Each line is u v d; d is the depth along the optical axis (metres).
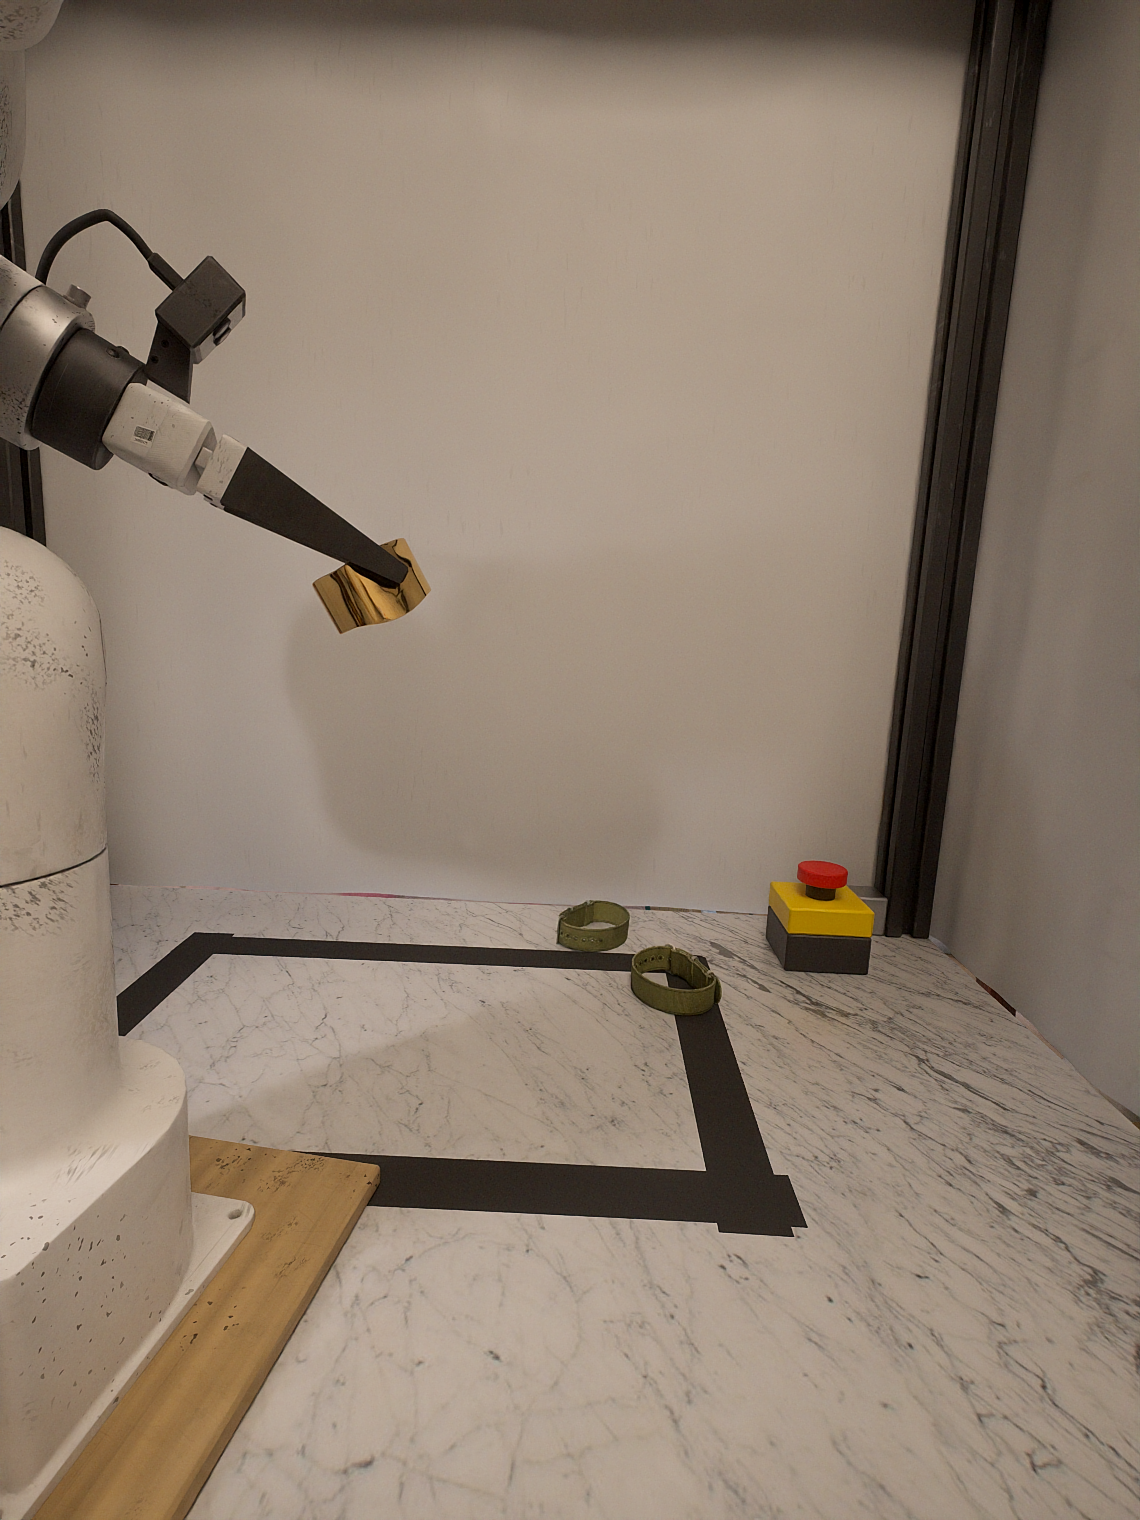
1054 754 0.540
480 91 0.637
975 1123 0.436
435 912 0.717
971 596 0.653
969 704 0.663
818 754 0.723
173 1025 0.503
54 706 0.236
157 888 0.749
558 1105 0.436
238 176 0.652
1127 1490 0.250
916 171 0.643
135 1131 0.272
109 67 0.640
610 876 0.749
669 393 0.675
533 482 0.688
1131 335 0.482
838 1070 0.483
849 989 0.596
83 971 0.257
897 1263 0.336
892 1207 0.369
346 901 0.735
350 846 0.751
